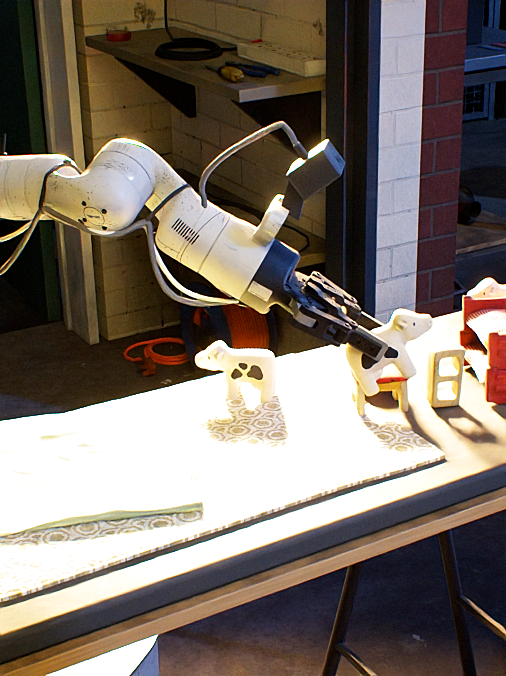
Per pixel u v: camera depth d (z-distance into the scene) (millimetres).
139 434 1382
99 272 3467
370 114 2494
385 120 2518
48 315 3637
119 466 1315
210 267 1236
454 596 1930
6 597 1102
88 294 3441
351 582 1797
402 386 1411
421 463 1312
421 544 2511
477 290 1639
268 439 1367
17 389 3238
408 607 2313
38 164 1270
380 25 2435
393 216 2615
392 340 1255
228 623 2280
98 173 1217
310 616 2294
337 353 1591
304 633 2247
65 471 1307
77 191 1218
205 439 1370
